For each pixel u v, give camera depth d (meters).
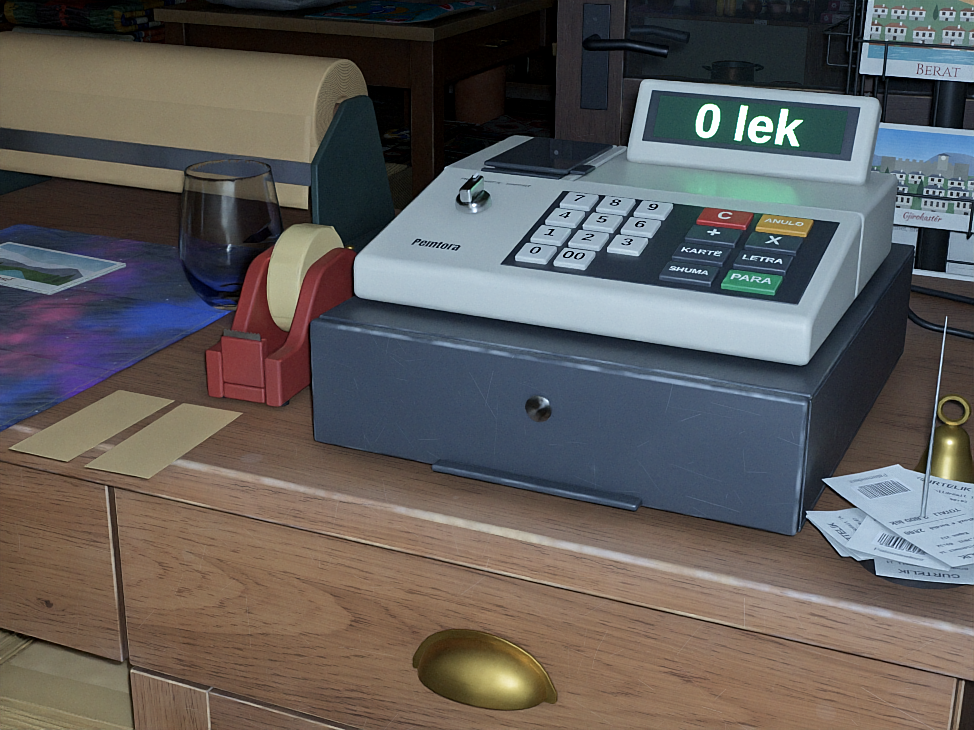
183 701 1.103
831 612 0.829
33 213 1.595
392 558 0.979
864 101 1.061
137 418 1.064
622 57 2.125
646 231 0.981
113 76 1.510
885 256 1.093
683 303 0.909
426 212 1.043
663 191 1.041
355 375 0.976
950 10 1.454
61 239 1.498
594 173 1.088
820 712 0.881
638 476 0.911
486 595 0.956
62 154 1.525
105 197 1.661
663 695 0.924
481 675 0.950
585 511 0.930
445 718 1.003
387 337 0.956
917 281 1.386
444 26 3.987
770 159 1.079
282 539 1.013
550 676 0.955
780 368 0.899
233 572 1.042
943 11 1.457
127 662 1.355
